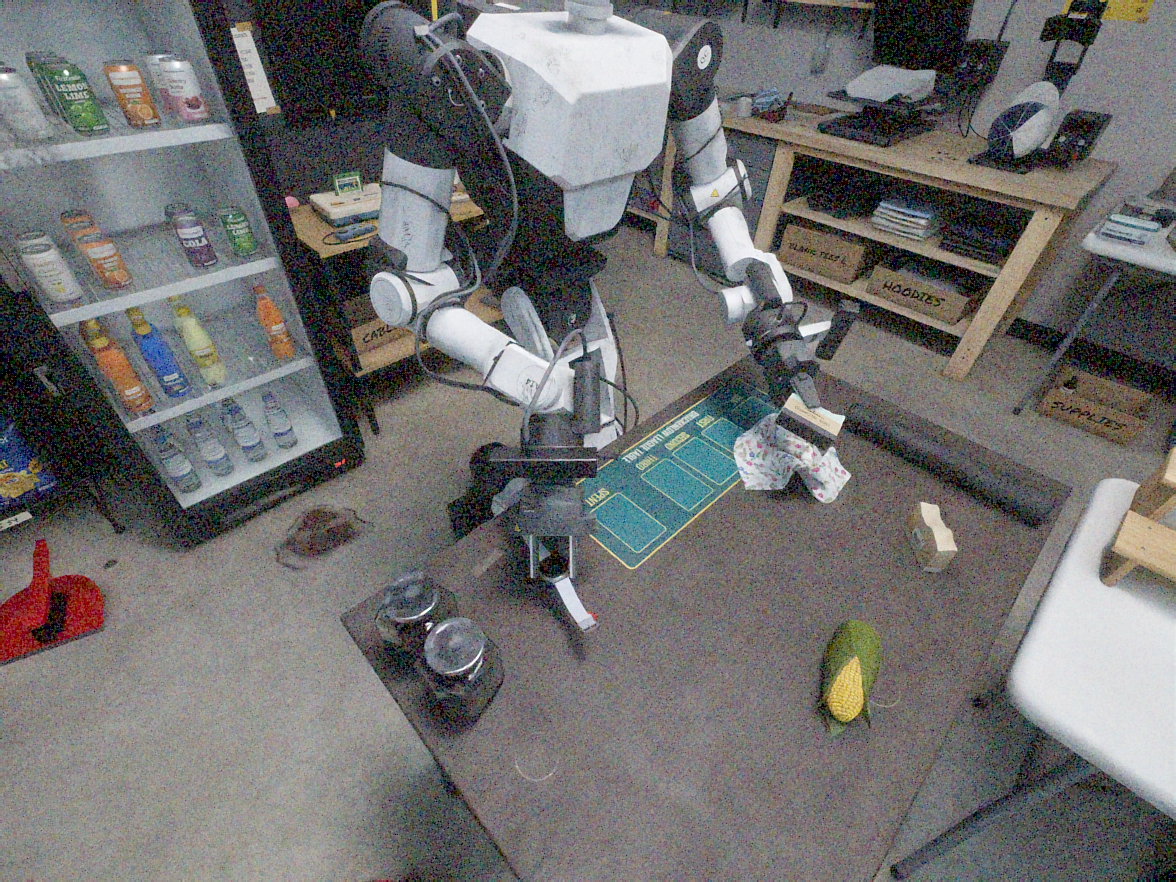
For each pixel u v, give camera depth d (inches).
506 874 44.97
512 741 25.54
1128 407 93.01
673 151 121.70
